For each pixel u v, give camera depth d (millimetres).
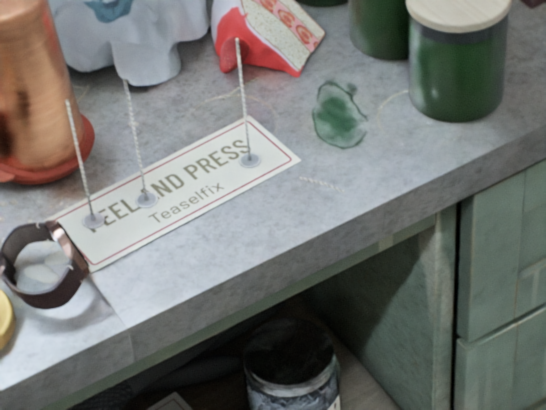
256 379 1363
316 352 1378
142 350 1055
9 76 1075
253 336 1397
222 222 1101
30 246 1099
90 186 1143
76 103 1143
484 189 1176
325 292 1509
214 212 1110
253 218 1101
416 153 1140
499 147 1138
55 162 1140
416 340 1346
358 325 1465
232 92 1210
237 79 1225
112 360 1044
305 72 1225
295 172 1135
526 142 1154
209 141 1168
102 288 1061
